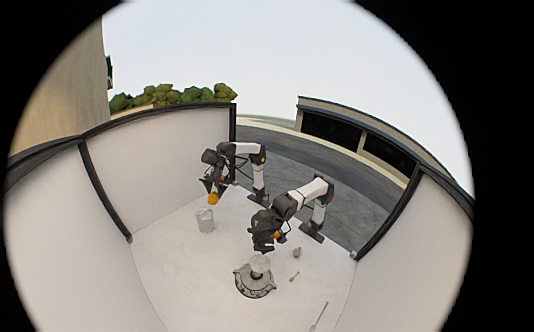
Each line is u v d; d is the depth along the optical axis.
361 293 0.360
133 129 0.474
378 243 0.454
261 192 0.941
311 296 0.499
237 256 0.687
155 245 0.700
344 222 2.109
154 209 0.811
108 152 0.428
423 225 0.142
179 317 0.420
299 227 0.838
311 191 0.443
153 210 0.808
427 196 0.137
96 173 0.414
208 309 0.467
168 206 0.890
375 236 0.474
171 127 0.627
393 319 0.099
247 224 0.867
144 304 0.373
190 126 0.708
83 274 0.143
